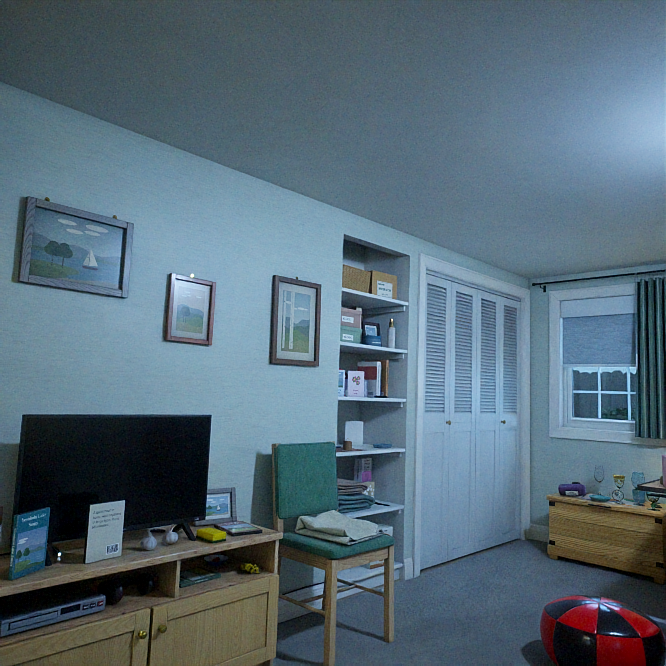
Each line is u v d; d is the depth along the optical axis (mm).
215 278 2803
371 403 4040
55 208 2255
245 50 1898
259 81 2083
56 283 2244
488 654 2704
